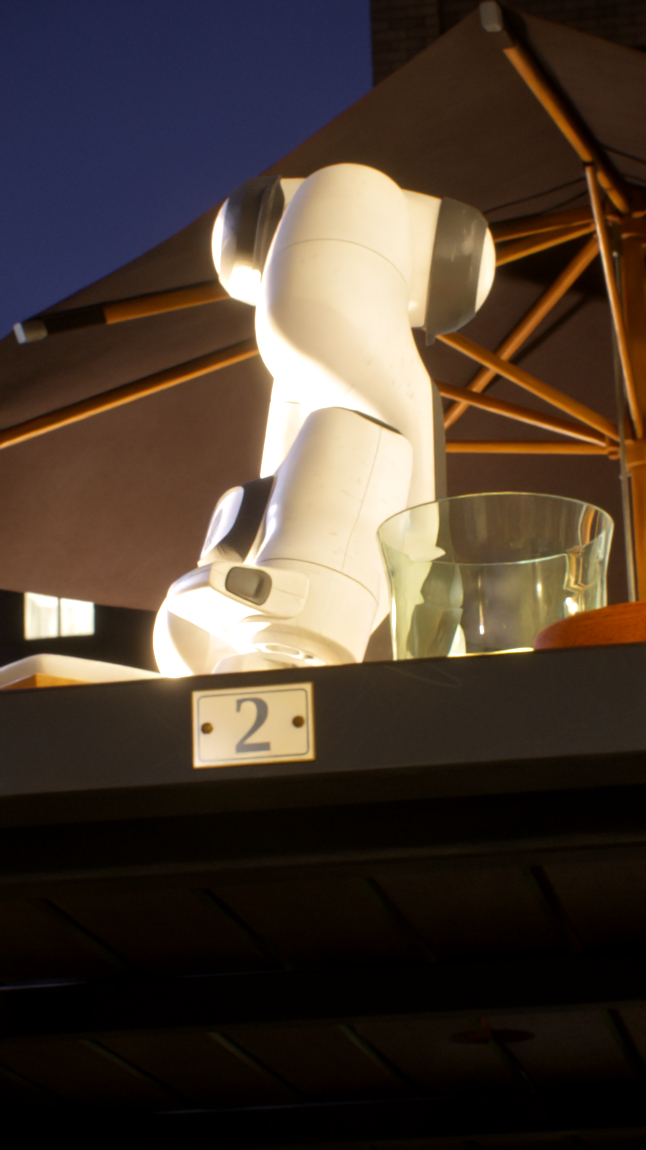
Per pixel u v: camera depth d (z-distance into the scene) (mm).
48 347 4250
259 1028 1862
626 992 1808
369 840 1435
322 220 2339
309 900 1659
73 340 4265
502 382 5005
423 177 3992
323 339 2293
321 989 1838
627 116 3865
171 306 4195
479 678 1328
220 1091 2316
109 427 4866
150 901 1650
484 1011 1829
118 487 4981
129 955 1792
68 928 1718
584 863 1593
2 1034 1864
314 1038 2096
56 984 1868
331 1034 2083
